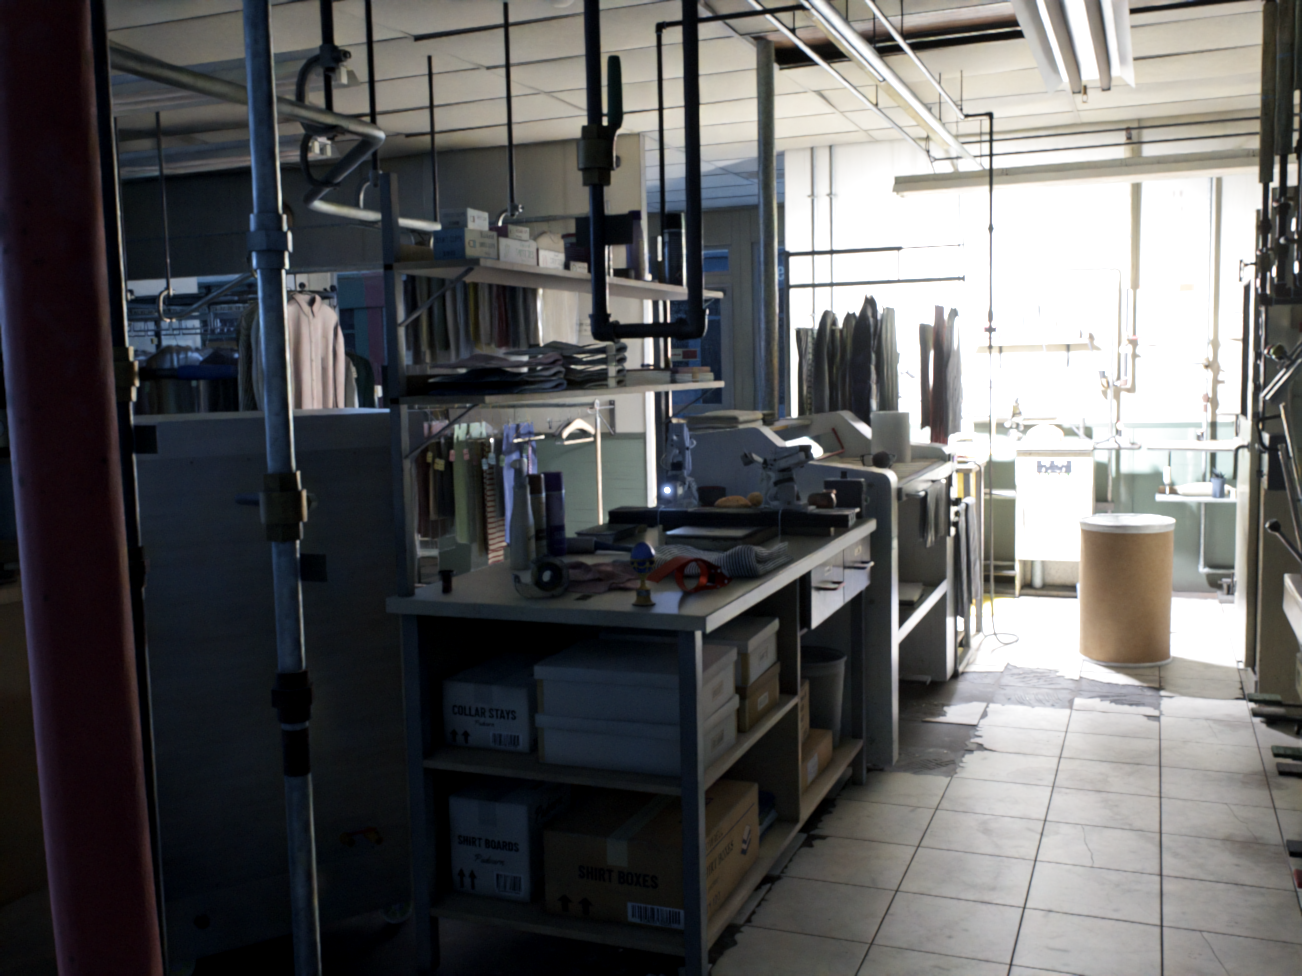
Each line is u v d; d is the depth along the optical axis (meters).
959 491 7.167
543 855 3.032
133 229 8.978
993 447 7.362
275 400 1.284
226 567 2.881
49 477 0.251
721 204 10.868
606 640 3.102
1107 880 3.418
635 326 1.221
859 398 5.725
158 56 5.448
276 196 1.270
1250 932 3.092
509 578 3.130
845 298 8.125
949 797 4.095
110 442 0.259
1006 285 7.749
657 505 3.720
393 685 3.130
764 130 5.366
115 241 1.274
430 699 3.032
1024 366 7.758
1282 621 4.756
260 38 1.249
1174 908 3.236
